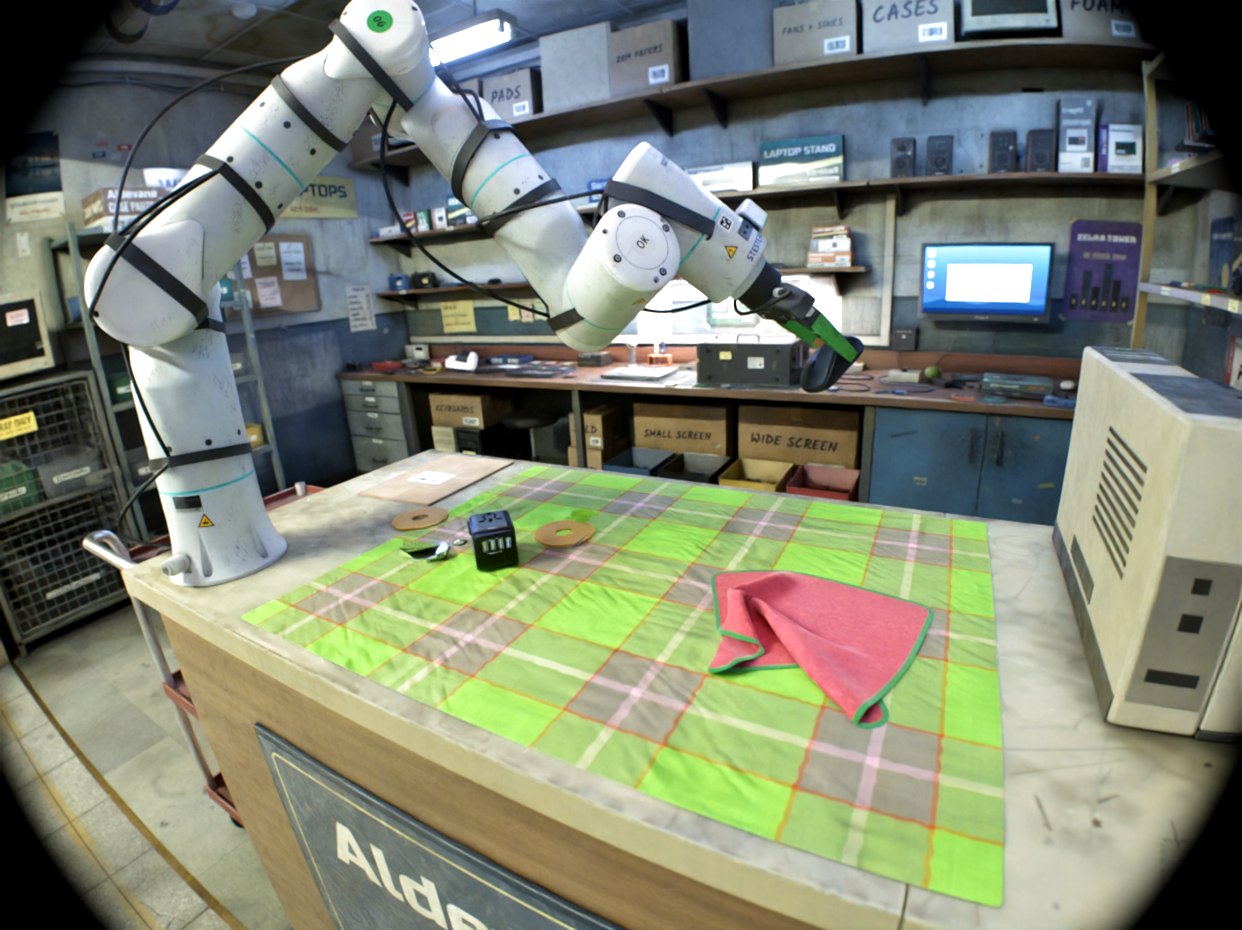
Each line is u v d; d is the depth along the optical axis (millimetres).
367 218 3973
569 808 412
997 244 2361
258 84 3130
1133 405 445
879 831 357
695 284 724
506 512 768
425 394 3850
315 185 3583
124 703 1869
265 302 3402
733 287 702
